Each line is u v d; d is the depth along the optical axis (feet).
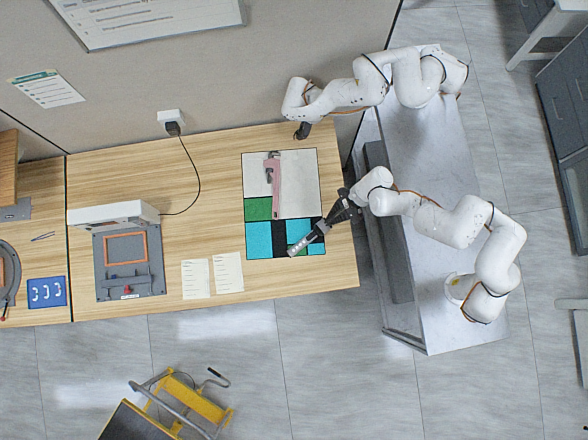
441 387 7.826
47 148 5.350
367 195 4.185
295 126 5.622
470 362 7.904
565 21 7.297
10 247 5.310
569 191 8.030
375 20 3.718
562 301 7.793
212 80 4.401
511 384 7.817
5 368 7.861
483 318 3.886
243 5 3.218
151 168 5.527
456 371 7.877
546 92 8.253
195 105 4.904
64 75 3.793
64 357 7.919
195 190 5.473
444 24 9.181
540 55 8.419
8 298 5.145
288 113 4.375
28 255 5.324
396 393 7.814
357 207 4.527
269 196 5.454
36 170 5.531
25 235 5.372
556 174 8.563
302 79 4.424
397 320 7.573
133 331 8.020
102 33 3.254
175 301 5.227
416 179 5.409
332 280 5.271
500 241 3.370
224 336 8.010
